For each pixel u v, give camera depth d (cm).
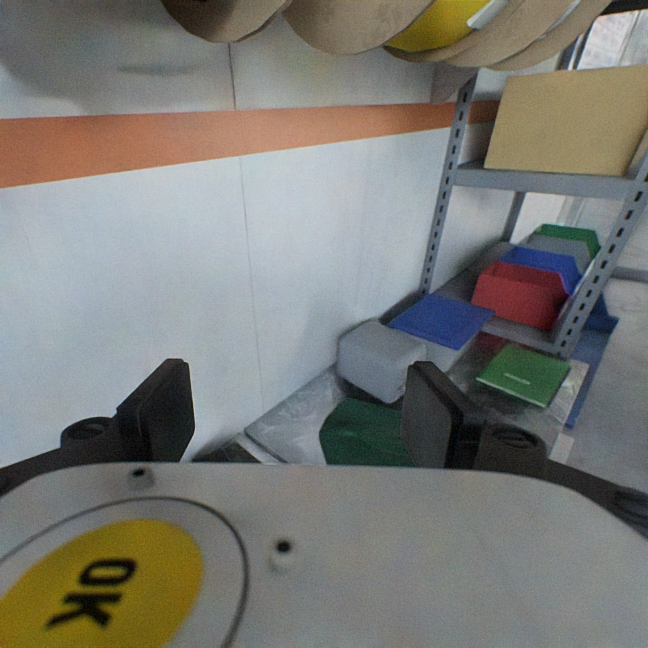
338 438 72.8
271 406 82.1
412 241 102.7
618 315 294.5
